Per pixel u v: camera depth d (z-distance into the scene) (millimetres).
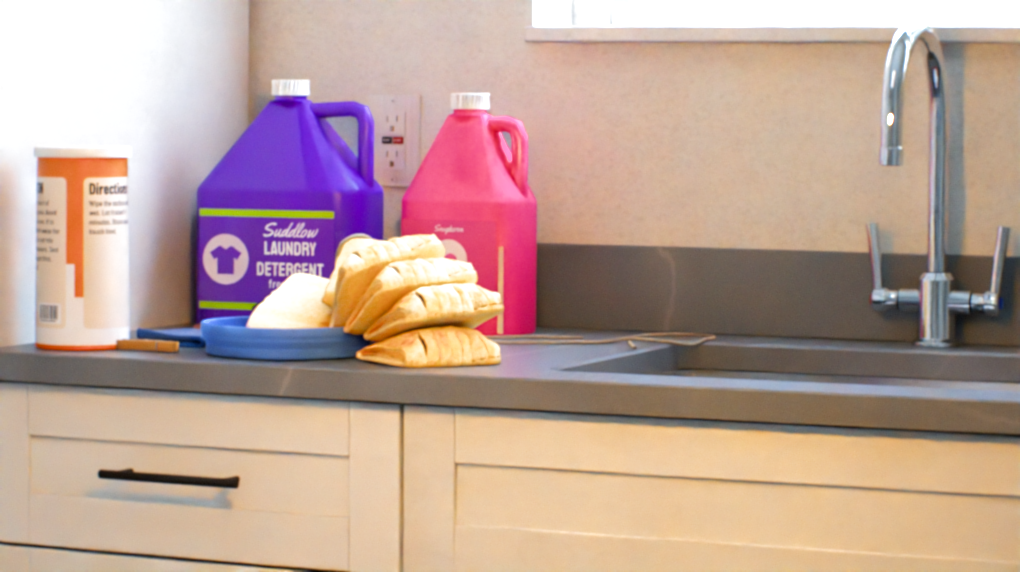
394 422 2771
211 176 3293
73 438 2927
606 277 3298
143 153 3257
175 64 3317
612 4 3431
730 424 2633
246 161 3275
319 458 2813
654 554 2669
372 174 3267
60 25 3085
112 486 2911
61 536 2933
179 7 3321
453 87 3388
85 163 2935
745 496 2637
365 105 3436
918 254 3148
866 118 3186
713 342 3138
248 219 3259
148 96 3263
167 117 3304
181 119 3334
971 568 2547
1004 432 2509
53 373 2904
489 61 3367
